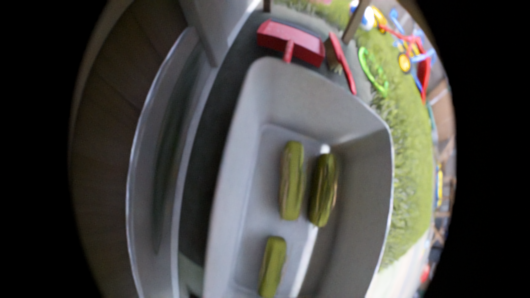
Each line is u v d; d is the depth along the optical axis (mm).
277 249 197
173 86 189
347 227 206
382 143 145
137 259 94
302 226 246
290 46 272
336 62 294
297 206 208
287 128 279
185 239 240
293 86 166
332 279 182
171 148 228
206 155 278
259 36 307
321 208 208
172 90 189
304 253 234
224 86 312
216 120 294
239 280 221
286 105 210
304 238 241
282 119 254
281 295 212
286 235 243
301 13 404
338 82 321
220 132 288
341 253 193
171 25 125
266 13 392
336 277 173
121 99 75
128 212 105
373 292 170
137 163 126
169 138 215
